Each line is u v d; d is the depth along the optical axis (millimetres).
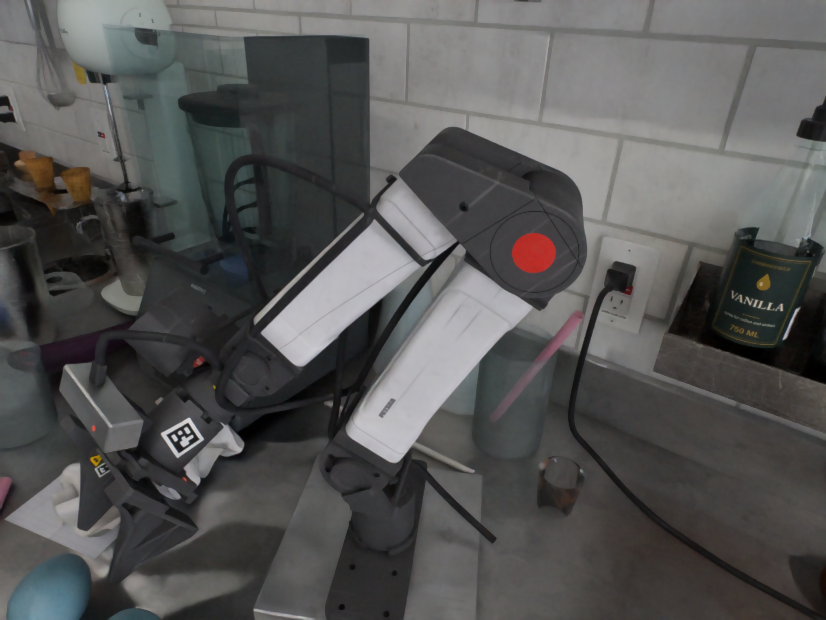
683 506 629
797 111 512
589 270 696
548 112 650
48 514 585
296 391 754
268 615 486
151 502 433
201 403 479
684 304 601
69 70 1269
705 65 540
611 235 662
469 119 714
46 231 1271
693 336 642
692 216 600
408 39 723
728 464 666
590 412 756
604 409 740
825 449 594
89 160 1381
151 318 467
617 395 720
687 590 537
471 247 341
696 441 679
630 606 520
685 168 586
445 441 708
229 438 661
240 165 406
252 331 417
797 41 493
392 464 465
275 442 695
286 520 591
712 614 517
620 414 729
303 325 422
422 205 348
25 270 796
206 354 426
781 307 505
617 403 725
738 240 514
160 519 473
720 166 566
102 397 416
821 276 552
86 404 412
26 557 541
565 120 641
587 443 648
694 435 678
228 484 632
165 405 479
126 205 880
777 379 511
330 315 416
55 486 619
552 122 651
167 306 461
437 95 728
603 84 602
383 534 516
